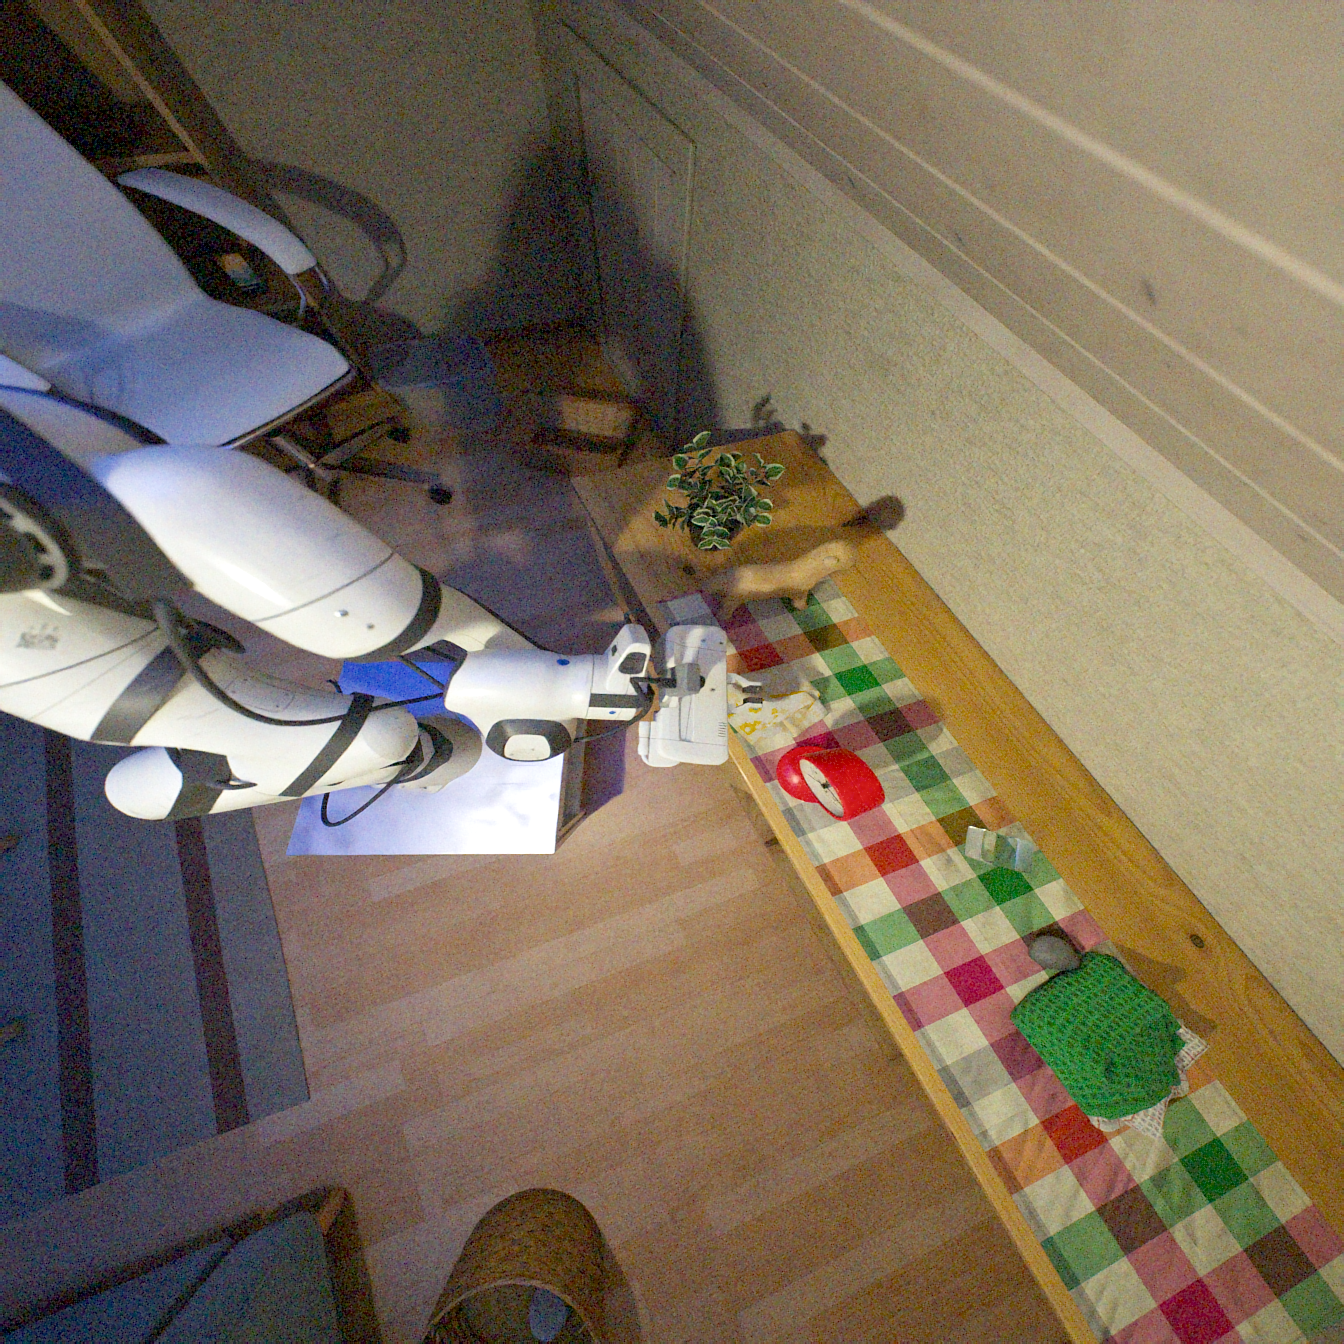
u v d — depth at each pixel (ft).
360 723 1.284
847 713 2.016
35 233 2.338
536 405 4.474
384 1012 2.864
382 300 4.556
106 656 0.900
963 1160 2.036
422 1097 2.716
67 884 3.035
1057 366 1.337
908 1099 2.812
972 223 1.013
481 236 4.300
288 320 4.425
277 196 3.619
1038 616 1.840
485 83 3.390
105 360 2.767
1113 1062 1.414
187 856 3.132
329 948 2.980
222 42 2.882
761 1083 2.810
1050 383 1.395
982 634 2.151
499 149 3.760
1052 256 0.858
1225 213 0.486
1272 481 0.868
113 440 0.796
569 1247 2.308
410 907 3.088
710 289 2.795
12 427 0.634
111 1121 2.601
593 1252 2.370
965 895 1.755
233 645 0.966
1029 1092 1.532
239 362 2.752
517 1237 2.308
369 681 2.564
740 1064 2.842
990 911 1.737
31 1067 2.678
